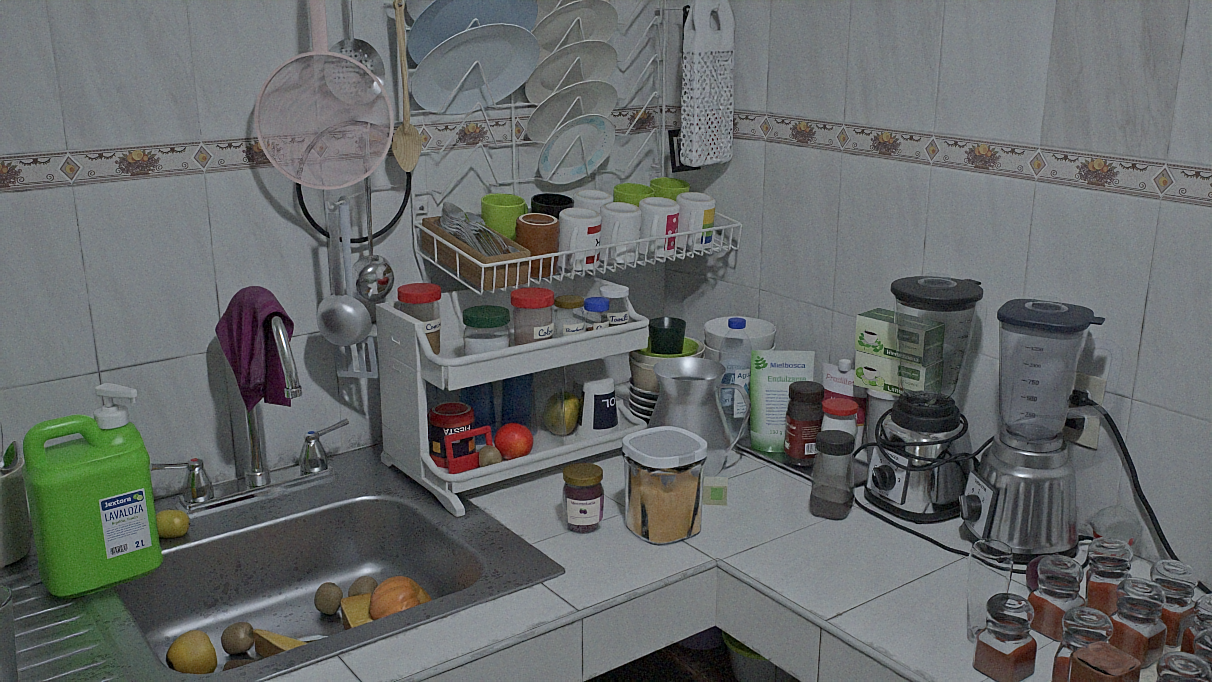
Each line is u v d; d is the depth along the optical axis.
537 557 1.709
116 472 1.585
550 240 1.984
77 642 1.495
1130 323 1.667
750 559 1.710
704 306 2.415
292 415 2.030
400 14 1.895
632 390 2.139
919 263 1.962
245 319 1.756
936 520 1.820
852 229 2.072
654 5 2.288
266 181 1.900
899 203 1.974
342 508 1.898
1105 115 1.641
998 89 1.776
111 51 1.711
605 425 2.055
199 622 1.776
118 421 1.601
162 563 1.733
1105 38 1.621
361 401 2.106
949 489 1.814
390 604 1.708
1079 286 1.723
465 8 1.929
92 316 1.786
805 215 2.162
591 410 2.049
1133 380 1.679
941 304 1.725
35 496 1.547
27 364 1.745
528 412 2.207
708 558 1.714
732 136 2.242
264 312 1.707
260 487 1.903
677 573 1.670
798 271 2.203
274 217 1.923
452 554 1.781
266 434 2.009
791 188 2.179
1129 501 1.718
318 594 1.813
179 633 1.755
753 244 2.289
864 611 1.568
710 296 2.397
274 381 1.793
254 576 1.826
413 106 2.027
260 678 1.411
